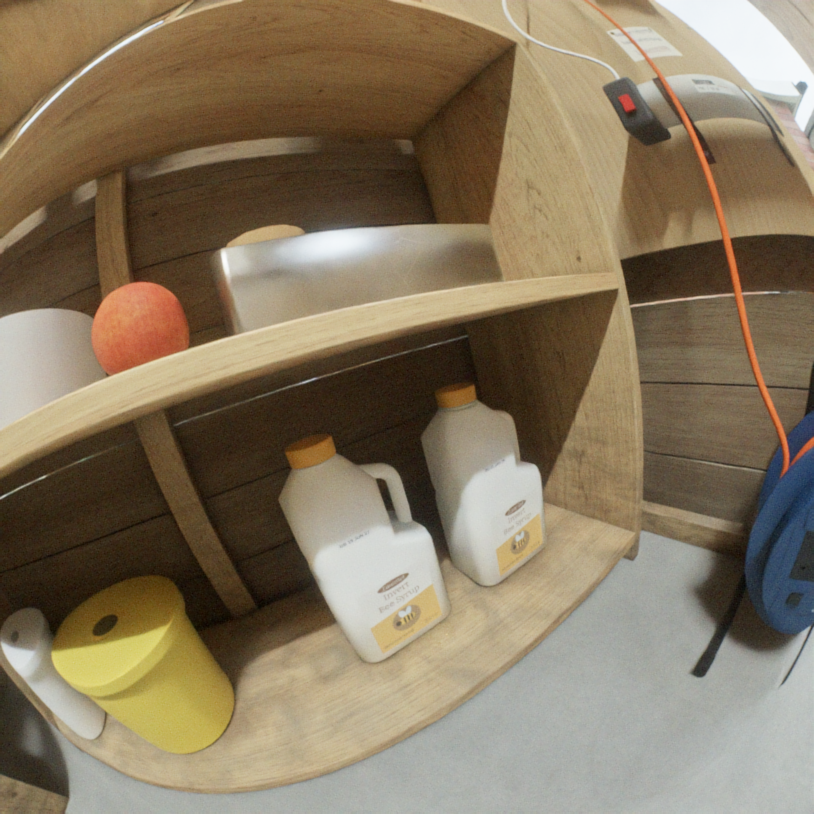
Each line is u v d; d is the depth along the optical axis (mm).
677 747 103
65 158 172
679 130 195
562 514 488
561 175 311
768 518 160
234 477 441
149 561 379
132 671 156
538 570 388
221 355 144
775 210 138
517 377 509
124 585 282
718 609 244
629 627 297
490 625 325
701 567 322
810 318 162
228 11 96
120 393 122
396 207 529
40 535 284
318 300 218
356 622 288
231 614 416
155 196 345
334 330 170
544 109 278
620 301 319
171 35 88
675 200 253
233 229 409
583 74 244
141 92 164
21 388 125
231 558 431
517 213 391
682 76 103
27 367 130
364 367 526
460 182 450
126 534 363
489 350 545
